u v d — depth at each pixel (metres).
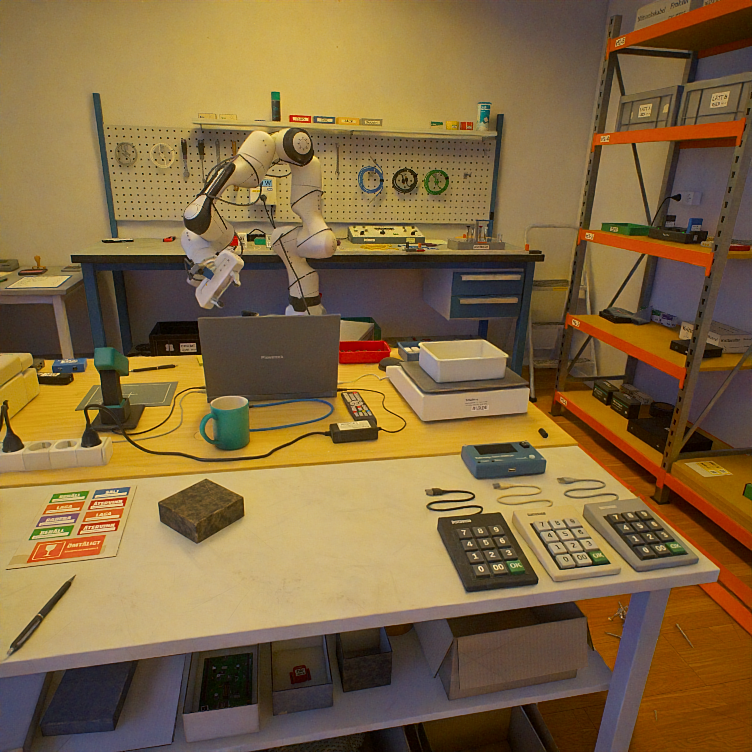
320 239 1.975
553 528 0.908
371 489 1.054
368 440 1.245
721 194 2.592
